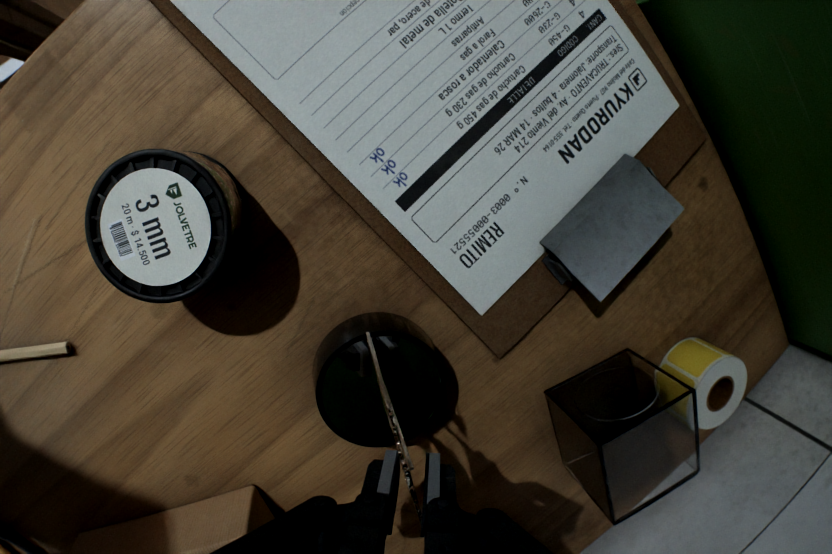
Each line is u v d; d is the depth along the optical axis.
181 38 0.233
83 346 0.256
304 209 0.268
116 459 0.275
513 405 0.324
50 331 0.250
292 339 0.282
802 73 0.212
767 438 0.349
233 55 0.237
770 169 0.288
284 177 0.262
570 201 0.294
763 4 0.204
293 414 0.293
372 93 0.256
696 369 0.310
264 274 0.271
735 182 0.334
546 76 0.274
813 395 0.342
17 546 0.257
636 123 0.293
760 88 0.249
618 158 0.295
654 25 0.294
